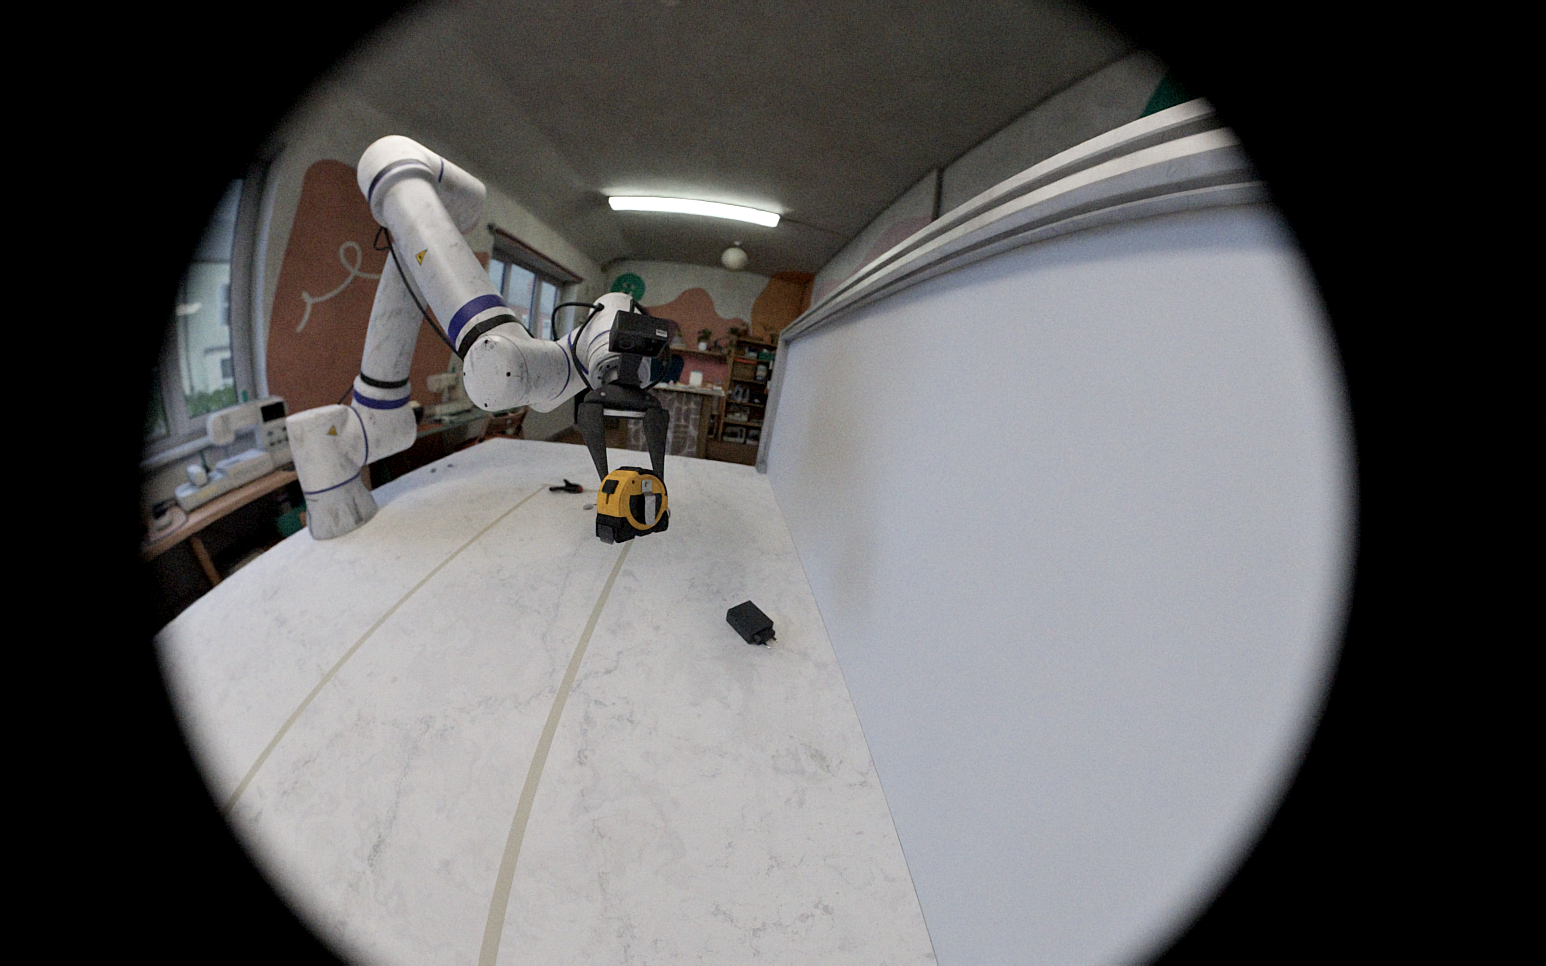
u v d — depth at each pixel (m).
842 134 1.012
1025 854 0.067
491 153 0.812
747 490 0.993
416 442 1.360
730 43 0.424
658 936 0.082
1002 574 0.172
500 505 0.604
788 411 0.938
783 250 3.096
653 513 0.304
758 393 4.711
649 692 0.309
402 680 0.187
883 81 0.529
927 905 0.097
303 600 0.158
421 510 0.488
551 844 0.128
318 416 0.221
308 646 0.123
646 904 0.106
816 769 0.249
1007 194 0.104
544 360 0.324
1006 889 0.059
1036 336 0.142
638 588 0.475
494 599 0.360
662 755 0.241
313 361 0.453
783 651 0.409
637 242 3.146
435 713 0.181
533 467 0.856
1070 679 0.100
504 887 0.076
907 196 1.411
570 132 0.957
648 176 1.666
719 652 0.389
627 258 3.750
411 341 0.374
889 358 0.358
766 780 0.234
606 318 0.378
